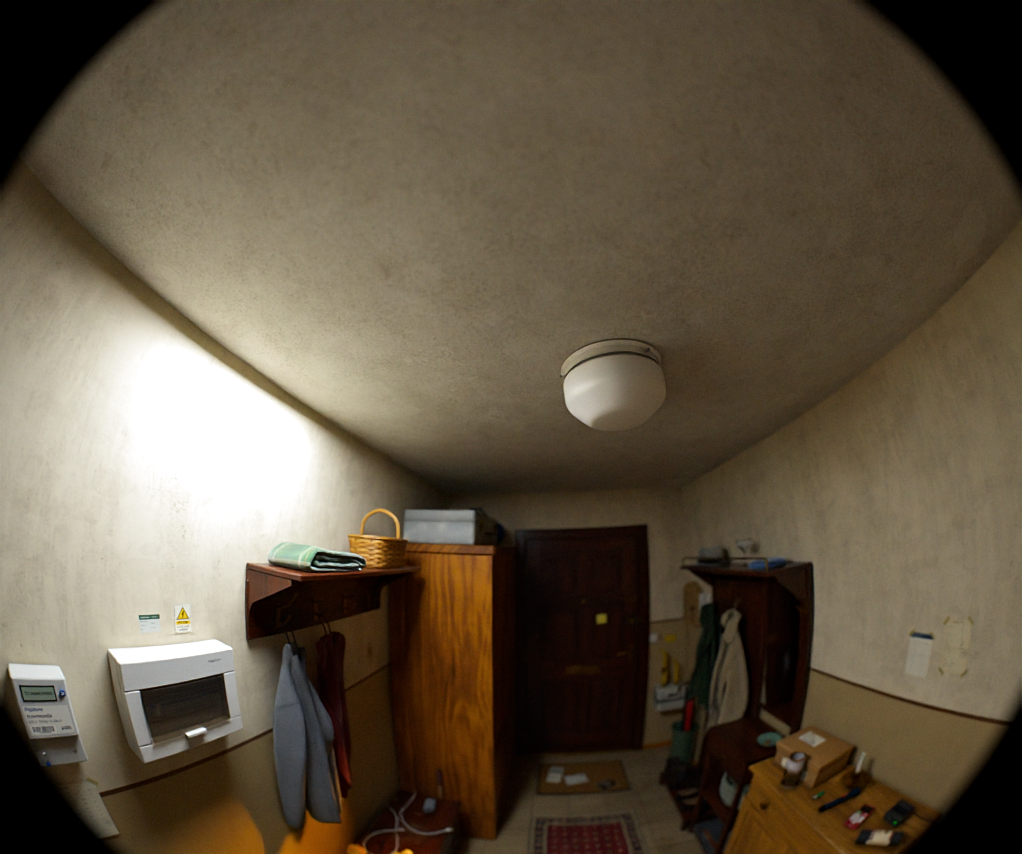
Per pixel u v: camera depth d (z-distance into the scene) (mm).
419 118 263
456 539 1671
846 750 376
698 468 2009
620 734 1989
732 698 1197
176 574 476
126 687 205
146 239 284
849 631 670
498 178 362
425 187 369
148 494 434
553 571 2556
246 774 411
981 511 225
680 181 335
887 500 612
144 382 425
